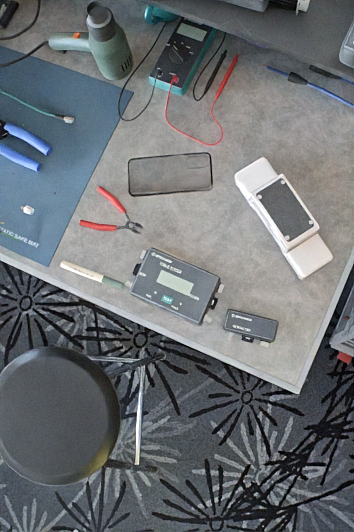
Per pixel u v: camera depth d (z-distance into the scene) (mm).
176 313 1224
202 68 1314
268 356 1252
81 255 1275
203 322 1260
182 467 2096
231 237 1276
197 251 1274
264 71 1312
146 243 1276
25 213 1282
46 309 2151
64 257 1275
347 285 2153
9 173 1291
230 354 1253
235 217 1280
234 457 2099
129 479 2093
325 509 2079
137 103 1307
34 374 1510
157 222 1280
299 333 1256
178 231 1278
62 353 1522
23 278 2163
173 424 2111
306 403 2115
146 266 1229
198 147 1296
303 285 1266
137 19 1328
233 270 1269
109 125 1300
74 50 1321
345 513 2077
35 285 2160
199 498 2085
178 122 1301
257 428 2108
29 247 1275
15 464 1493
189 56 1274
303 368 1249
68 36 1249
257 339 1247
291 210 1185
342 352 2034
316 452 2098
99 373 1520
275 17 945
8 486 2091
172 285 1224
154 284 1225
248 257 1272
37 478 1492
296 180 1287
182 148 1296
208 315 1261
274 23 944
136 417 2114
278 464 2095
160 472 2095
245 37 953
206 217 1281
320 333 1256
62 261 1260
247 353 1253
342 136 1296
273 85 1309
